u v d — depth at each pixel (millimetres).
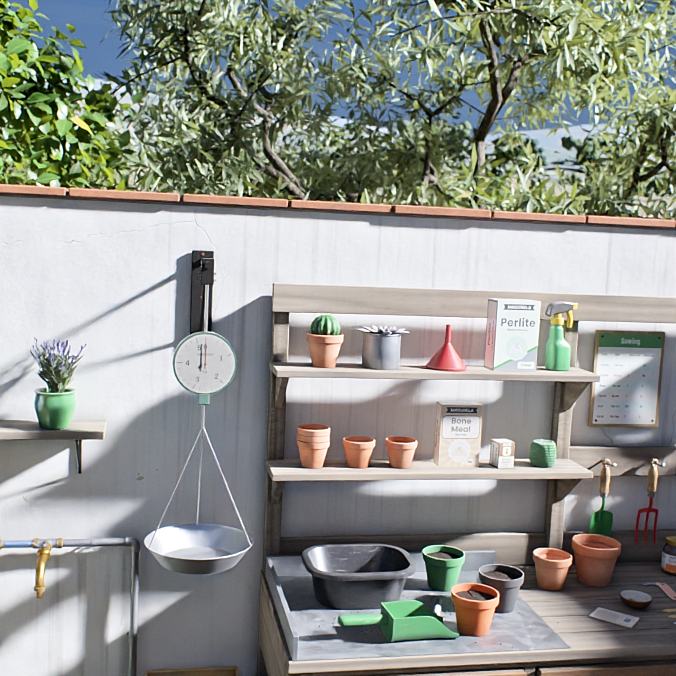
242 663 2722
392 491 2749
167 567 2316
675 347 2875
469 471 2578
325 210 2609
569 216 2736
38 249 2473
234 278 2583
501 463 2624
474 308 2657
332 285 2569
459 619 2306
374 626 2329
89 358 2532
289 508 2693
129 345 2549
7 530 2544
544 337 2786
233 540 2484
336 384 2677
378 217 2643
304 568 2652
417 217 2665
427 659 2180
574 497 2868
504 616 2429
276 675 2306
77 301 2508
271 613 2434
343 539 2703
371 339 2508
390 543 2733
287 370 2429
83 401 2543
